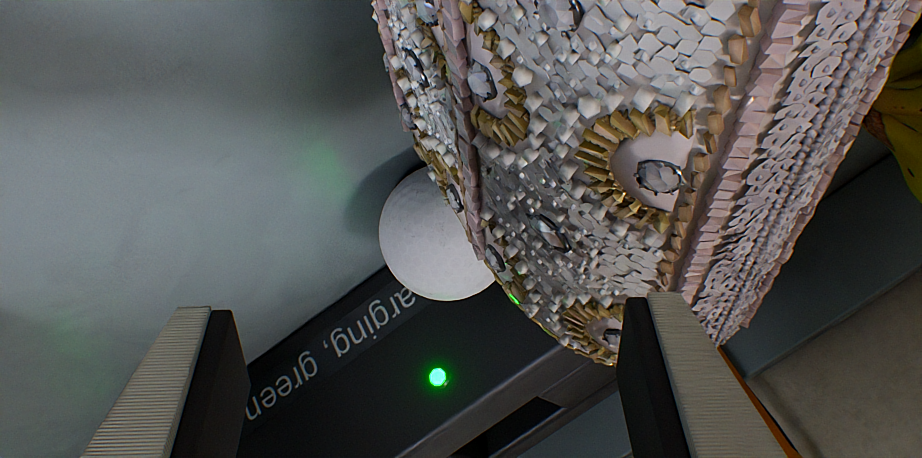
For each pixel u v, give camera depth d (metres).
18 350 0.251
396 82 0.191
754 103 0.098
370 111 0.241
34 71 0.179
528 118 0.124
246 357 0.320
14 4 0.165
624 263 0.140
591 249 0.139
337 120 0.237
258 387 0.319
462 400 0.286
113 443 0.069
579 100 0.108
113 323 0.263
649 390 0.074
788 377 0.486
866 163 0.478
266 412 0.314
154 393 0.073
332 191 0.262
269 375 0.318
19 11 0.167
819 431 0.472
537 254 0.158
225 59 0.201
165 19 0.185
